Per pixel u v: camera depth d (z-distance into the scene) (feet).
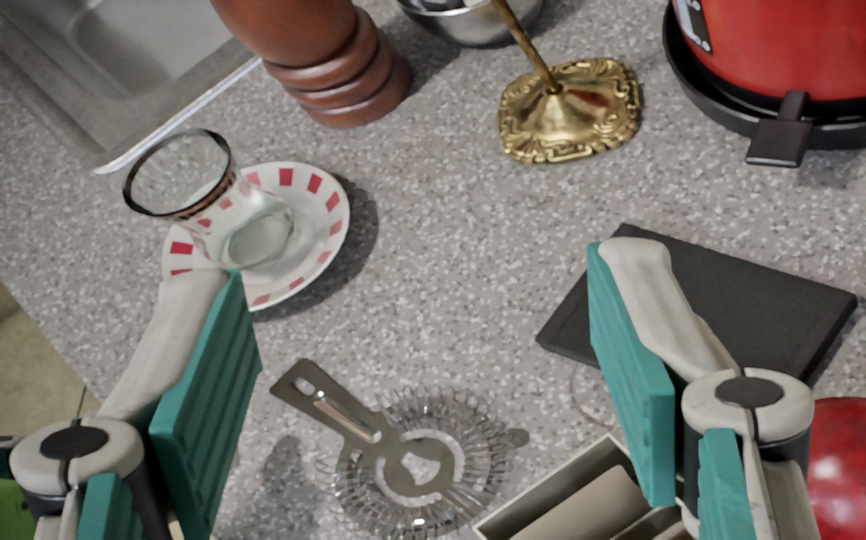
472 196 2.165
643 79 2.178
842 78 1.851
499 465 1.893
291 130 2.382
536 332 1.991
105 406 0.607
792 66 1.849
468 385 1.981
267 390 2.097
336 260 2.188
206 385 0.605
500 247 2.093
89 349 2.268
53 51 2.932
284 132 2.385
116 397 0.580
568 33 2.286
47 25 3.594
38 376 6.289
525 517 1.727
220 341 0.643
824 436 1.504
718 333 1.842
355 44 2.178
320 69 2.175
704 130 2.084
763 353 1.804
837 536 1.497
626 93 2.143
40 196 2.520
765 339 1.814
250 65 2.504
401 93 2.318
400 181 2.232
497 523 1.694
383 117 2.324
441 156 2.232
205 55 3.432
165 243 2.240
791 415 0.532
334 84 2.216
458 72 2.322
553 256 2.052
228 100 2.481
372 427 1.990
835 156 1.981
